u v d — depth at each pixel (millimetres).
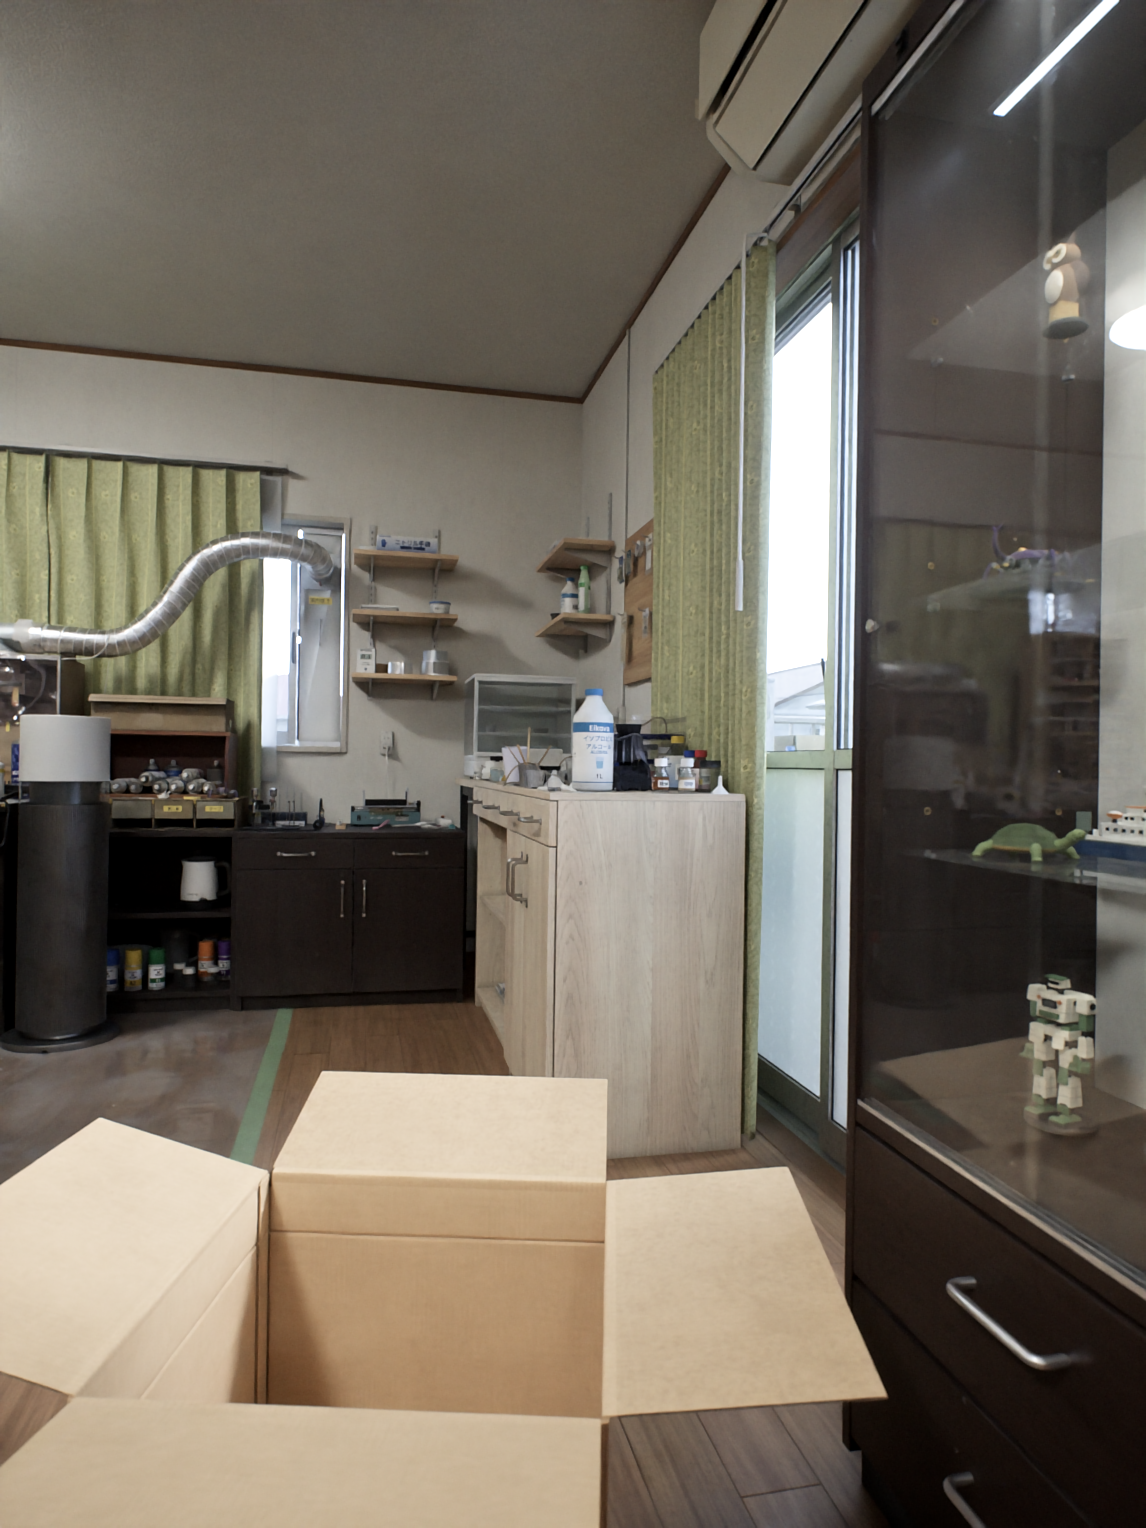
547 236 2827
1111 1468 730
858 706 1116
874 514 1116
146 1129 2166
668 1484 1117
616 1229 1051
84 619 3541
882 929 1119
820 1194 1886
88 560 3551
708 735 2400
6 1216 960
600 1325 1174
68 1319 847
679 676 2612
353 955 3263
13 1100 2336
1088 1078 1183
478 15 1997
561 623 3598
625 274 3039
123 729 3310
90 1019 2819
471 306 3267
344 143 2416
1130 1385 713
